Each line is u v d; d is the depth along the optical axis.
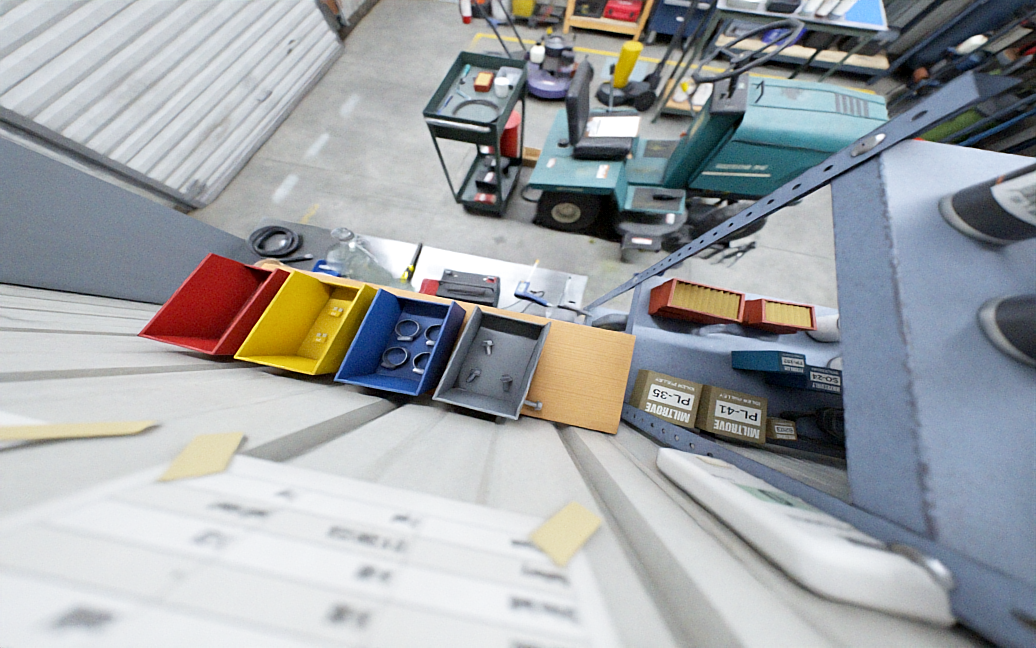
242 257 0.905
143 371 0.221
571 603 0.081
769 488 0.168
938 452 0.121
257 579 0.069
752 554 0.128
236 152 2.039
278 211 1.962
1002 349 0.137
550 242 1.920
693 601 0.098
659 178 1.557
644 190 1.552
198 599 0.062
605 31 2.737
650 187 1.560
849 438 0.148
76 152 1.404
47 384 0.156
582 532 0.115
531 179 1.455
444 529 0.102
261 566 0.073
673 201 1.496
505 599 0.078
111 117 1.462
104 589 0.060
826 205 2.073
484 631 0.068
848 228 0.185
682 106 2.157
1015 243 0.159
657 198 1.519
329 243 0.928
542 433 0.262
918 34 2.413
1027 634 0.087
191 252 0.828
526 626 0.071
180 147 1.746
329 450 0.146
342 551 0.083
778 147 1.115
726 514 0.147
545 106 2.368
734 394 0.416
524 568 0.091
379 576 0.077
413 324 0.343
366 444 0.162
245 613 0.061
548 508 0.133
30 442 0.106
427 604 0.072
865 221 0.176
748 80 1.095
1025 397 0.130
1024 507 0.115
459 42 2.635
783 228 1.996
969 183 0.173
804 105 1.053
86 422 0.126
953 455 0.121
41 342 0.230
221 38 1.765
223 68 1.821
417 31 2.679
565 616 0.076
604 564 0.102
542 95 2.289
